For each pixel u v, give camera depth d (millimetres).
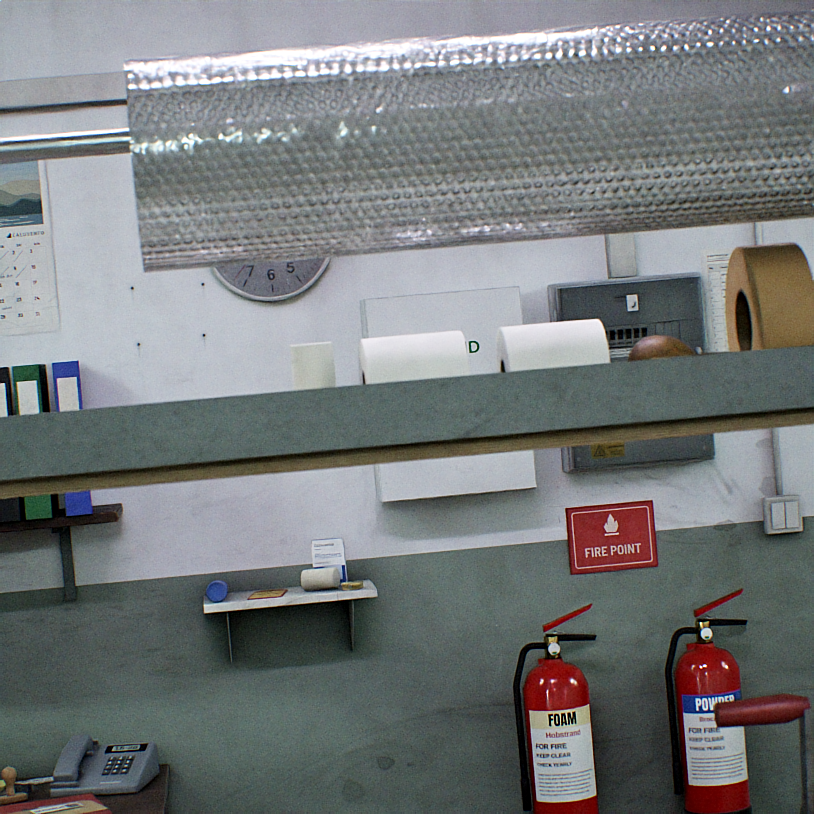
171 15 4811
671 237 4922
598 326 2257
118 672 4831
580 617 4921
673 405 2121
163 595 4837
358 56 4809
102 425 2073
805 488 4962
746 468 4948
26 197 4788
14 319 4792
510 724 4912
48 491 2087
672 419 2122
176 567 4838
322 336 4856
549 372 2110
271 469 2106
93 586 4822
